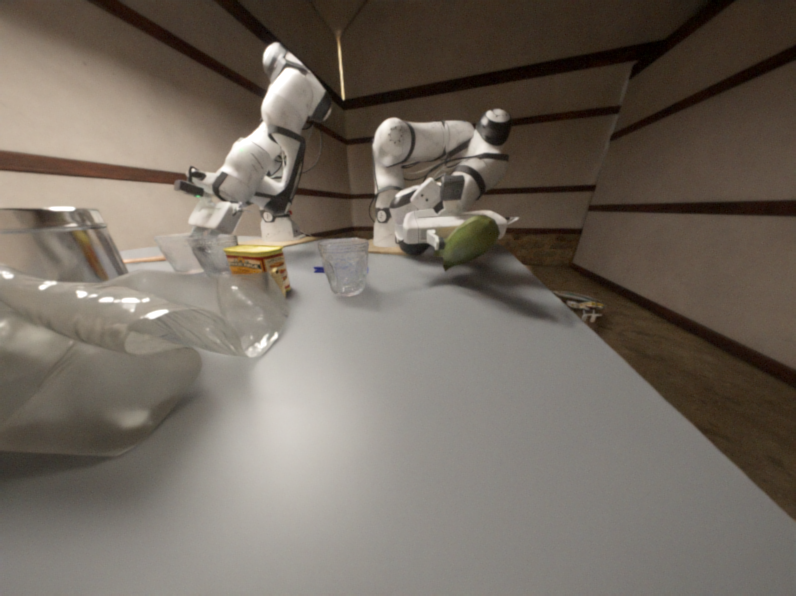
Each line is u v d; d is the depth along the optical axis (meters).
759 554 0.088
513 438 0.134
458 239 0.305
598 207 2.850
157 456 0.127
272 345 0.230
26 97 1.017
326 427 0.142
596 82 2.640
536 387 0.171
